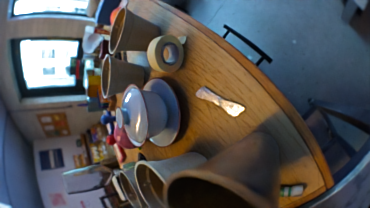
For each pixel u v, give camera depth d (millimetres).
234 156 63
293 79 682
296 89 671
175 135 192
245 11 859
